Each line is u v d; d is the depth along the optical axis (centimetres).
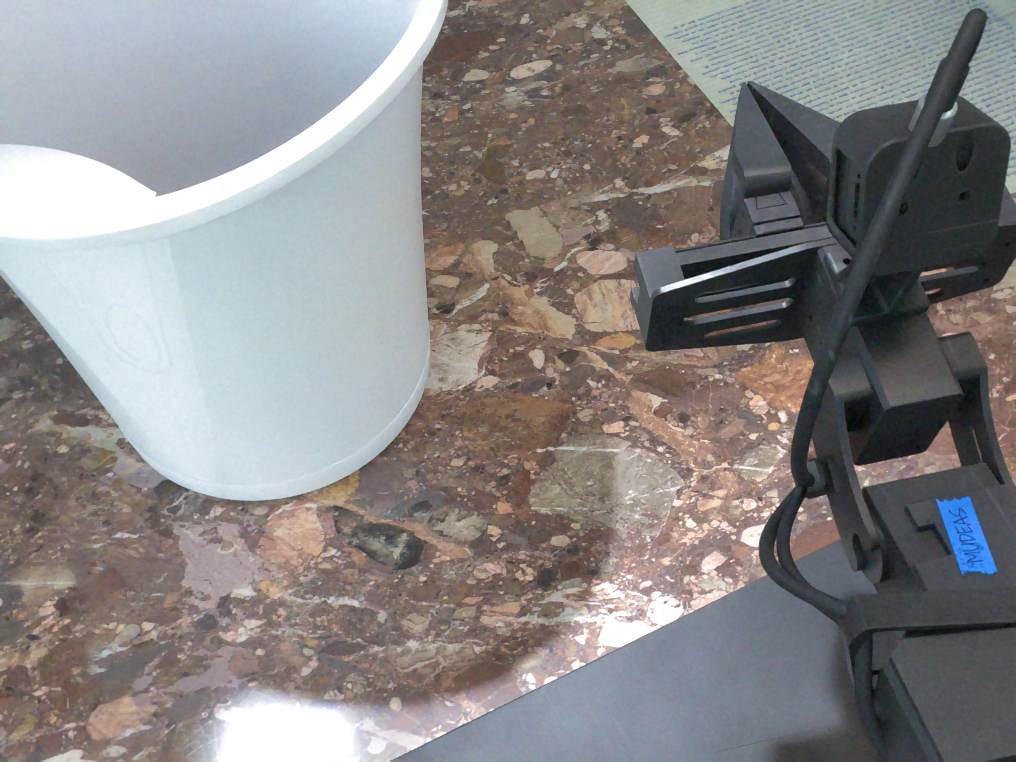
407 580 76.5
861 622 34.6
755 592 69.8
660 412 83.2
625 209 94.8
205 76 79.6
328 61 77.0
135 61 77.0
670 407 83.4
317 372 68.9
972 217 35.8
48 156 53.9
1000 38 104.8
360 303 67.0
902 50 104.4
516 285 90.7
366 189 59.9
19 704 72.8
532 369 85.9
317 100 80.3
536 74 105.0
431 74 105.7
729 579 75.4
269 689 72.6
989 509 37.9
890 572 38.6
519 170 98.0
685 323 44.8
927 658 34.1
